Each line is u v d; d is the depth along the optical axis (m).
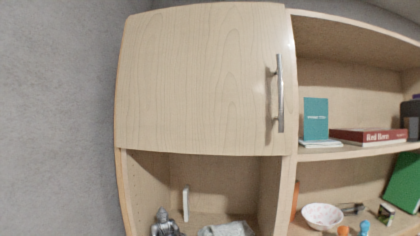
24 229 0.146
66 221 0.273
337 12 0.644
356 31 0.368
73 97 0.351
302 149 0.421
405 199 0.398
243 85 0.345
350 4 0.636
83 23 0.345
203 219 0.610
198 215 0.640
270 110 0.338
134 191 0.409
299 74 0.650
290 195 0.347
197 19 0.359
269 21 0.343
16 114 0.182
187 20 0.362
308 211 0.555
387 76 0.598
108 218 0.445
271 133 0.337
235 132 0.344
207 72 0.353
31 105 0.221
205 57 0.354
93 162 0.423
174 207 0.683
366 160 0.603
